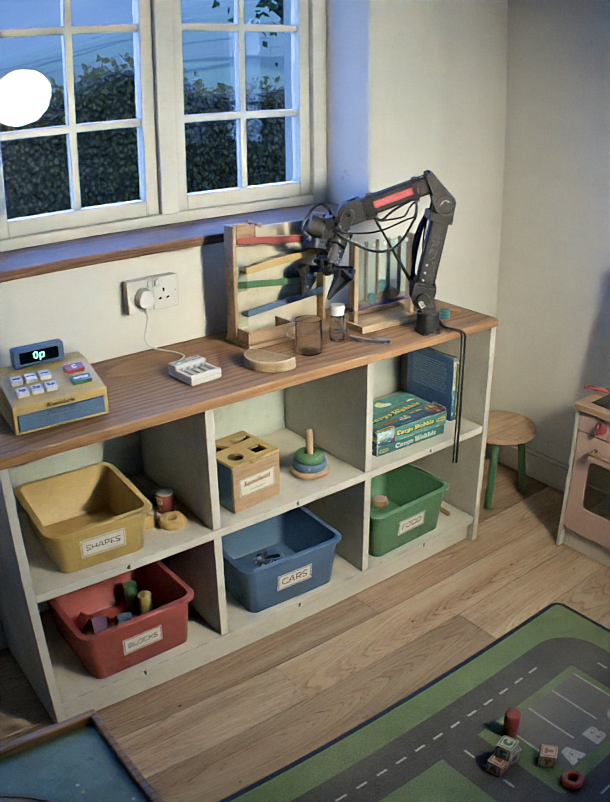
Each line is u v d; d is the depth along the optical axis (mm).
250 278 2080
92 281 1926
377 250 2055
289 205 2478
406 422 2265
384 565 2318
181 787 1621
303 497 2026
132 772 1103
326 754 1714
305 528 2294
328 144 2488
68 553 1672
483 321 2256
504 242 2818
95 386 1639
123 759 1127
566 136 2481
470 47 2465
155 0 1994
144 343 2070
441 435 2354
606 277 2497
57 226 2056
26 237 1993
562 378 2747
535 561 2436
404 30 2278
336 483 2092
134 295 1975
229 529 1903
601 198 2435
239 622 2052
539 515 2696
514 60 2563
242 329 2054
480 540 2564
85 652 1792
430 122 2454
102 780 1102
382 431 2211
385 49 2257
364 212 2027
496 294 2907
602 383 2608
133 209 2179
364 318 2267
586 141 2423
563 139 2494
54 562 1709
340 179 2483
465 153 2592
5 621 1954
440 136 2499
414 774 1647
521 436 2656
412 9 2272
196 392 1781
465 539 2573
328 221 2040
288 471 2158
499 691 1890
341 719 1828
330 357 1984
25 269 1783
